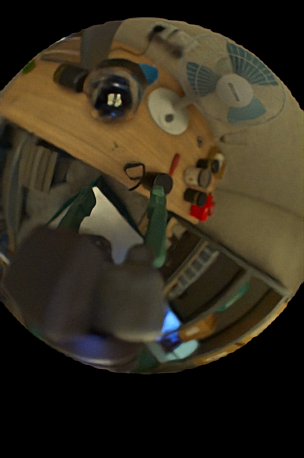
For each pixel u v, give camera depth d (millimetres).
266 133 184
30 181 406
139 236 588
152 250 54
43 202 788
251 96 56
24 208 660
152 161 334
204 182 357
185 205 493
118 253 558
